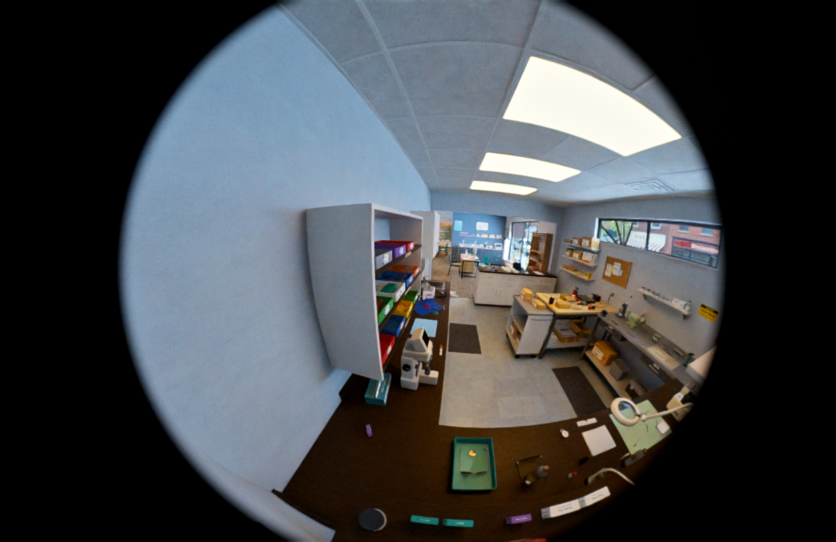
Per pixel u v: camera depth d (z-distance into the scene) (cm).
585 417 54.9
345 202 82.2
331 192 69.8
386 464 48.1
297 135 42.5
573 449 40.0
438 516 16.0
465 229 916.5
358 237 55.3
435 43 34.9
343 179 76.7
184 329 15.5
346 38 28.2
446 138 129.0
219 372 22.4
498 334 296.2
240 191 29.2
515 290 384.7
